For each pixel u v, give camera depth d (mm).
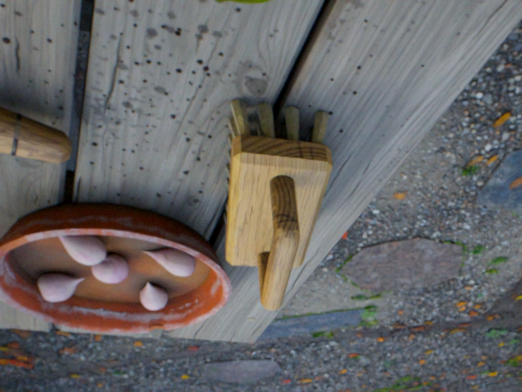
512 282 2542
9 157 339
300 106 336
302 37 293
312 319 2567
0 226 396
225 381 3174
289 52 301
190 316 514
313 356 3024
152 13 269
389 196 1798
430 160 1666
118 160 355
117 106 316
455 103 1463
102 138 336
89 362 2650
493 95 1466
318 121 339
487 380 3993
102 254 411
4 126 290
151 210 405
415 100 346
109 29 273
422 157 1644
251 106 331
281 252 325
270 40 292
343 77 321
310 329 2670
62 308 478
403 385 3771
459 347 3256
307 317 2538
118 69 294
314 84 323
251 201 345
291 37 292
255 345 2763
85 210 380
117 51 285
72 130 1091
